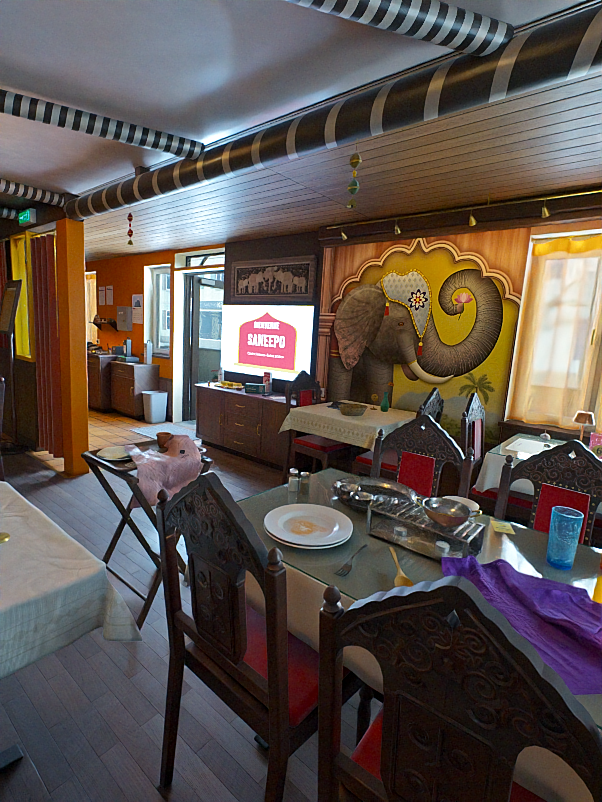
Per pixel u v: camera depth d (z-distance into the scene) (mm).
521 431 2994
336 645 711
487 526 1398
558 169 2292
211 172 2167
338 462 4056
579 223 2675
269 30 1365
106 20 1364
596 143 1979
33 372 4082
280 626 846
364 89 1659
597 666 797
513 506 2427
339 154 2268
